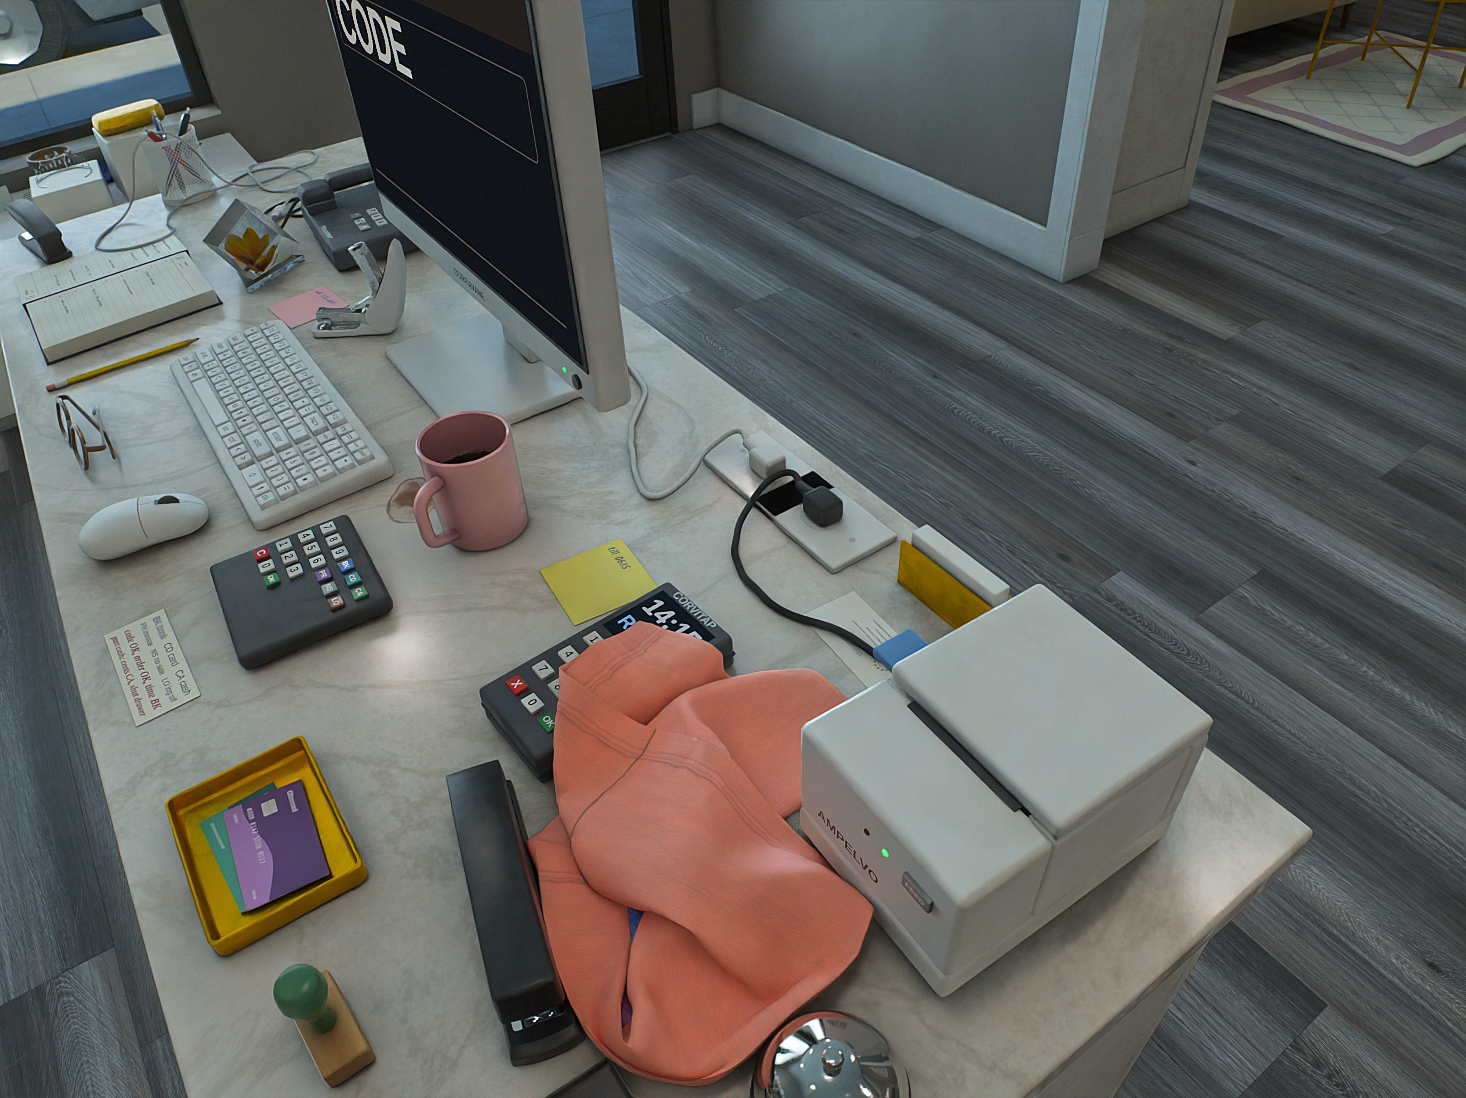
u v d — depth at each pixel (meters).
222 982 0.593
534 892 0.579
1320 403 2.315
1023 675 0.586
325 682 0.770
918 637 0.618
